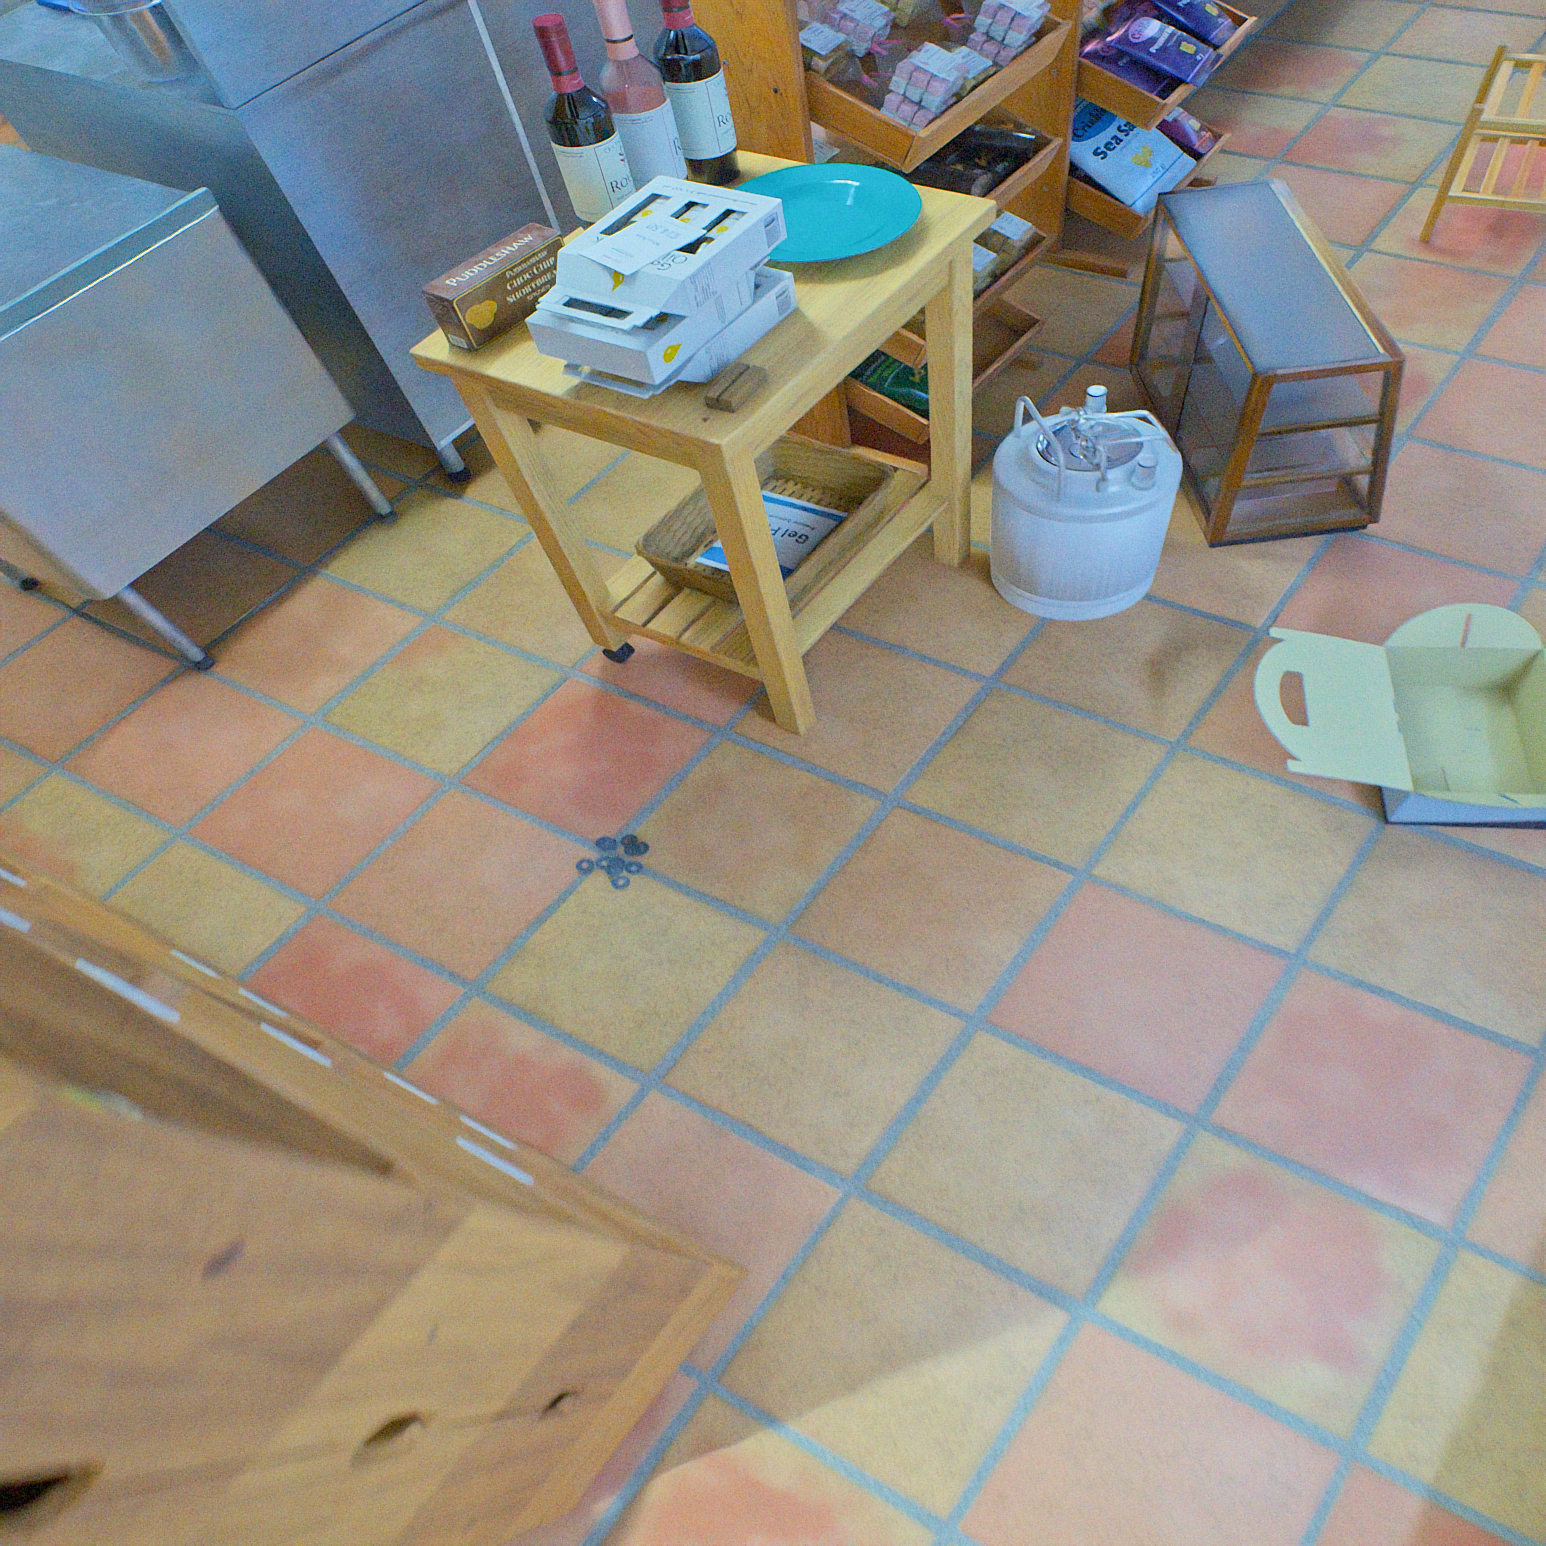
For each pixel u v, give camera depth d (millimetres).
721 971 1764
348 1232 531
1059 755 1922
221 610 2302
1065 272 2651
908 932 1770
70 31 1852
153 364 1788
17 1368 391
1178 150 2516
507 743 2047
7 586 2402
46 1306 387
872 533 1985
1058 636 2062
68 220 1742
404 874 1915
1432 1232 1471
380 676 2164
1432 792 1672
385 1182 543
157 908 1925
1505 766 1824
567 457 2458
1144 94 2256
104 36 1829
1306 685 1748
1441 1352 1396
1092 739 1934
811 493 2039
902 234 1485
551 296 1269
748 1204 1570
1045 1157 1566
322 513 2433
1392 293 2496
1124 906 1760
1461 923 1693
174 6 1520
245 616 2288
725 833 1901
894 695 2024
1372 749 1706
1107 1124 1582
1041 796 1882
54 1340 400
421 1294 638
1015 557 1978
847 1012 1708
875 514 1987
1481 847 1760
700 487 1949
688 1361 1470
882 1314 1478
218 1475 555
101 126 1851
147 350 1770
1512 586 2027
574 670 2129
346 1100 1015
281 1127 660
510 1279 743
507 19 1921
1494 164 2533
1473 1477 1325
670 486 2377
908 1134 1601
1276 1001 1657
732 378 1324
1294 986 1665
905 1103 1626
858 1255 1520
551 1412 1045
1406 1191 1499
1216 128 2918
